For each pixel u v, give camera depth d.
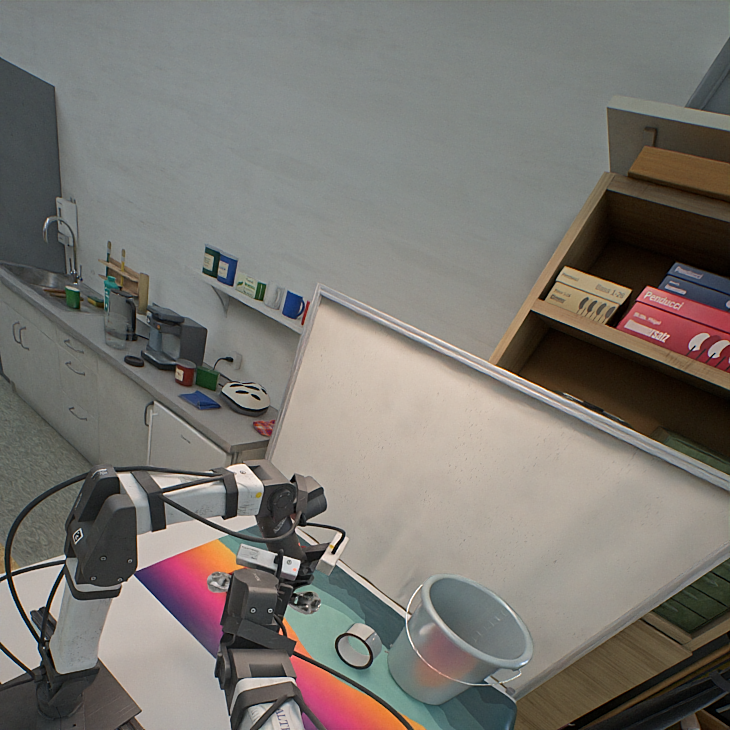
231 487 0.495
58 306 2.228
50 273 2.744
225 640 0.471
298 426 1.246
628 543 0.829
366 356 1.023
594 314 0.908
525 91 1.145
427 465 1.033
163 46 1.788
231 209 1.875
